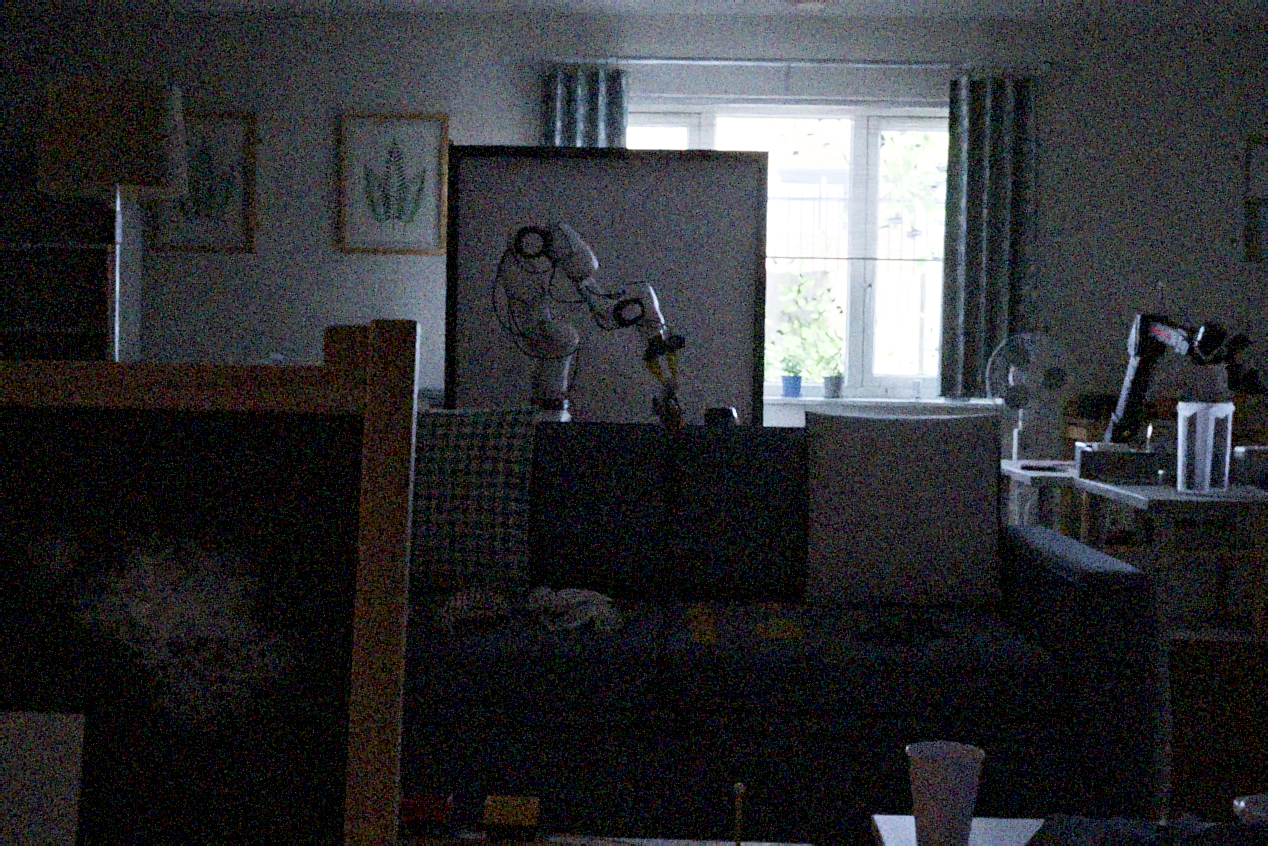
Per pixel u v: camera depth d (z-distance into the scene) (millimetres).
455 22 6017
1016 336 5531
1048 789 2823
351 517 1048
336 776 1023
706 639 2915
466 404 5567
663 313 5533
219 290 6106
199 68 6069
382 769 1016
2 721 1035
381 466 1046
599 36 5995
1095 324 5963
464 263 5544
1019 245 5869
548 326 4692
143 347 6130
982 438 3401
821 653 2857
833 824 2843
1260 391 3665
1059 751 2819
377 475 1045
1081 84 5923
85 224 6085
